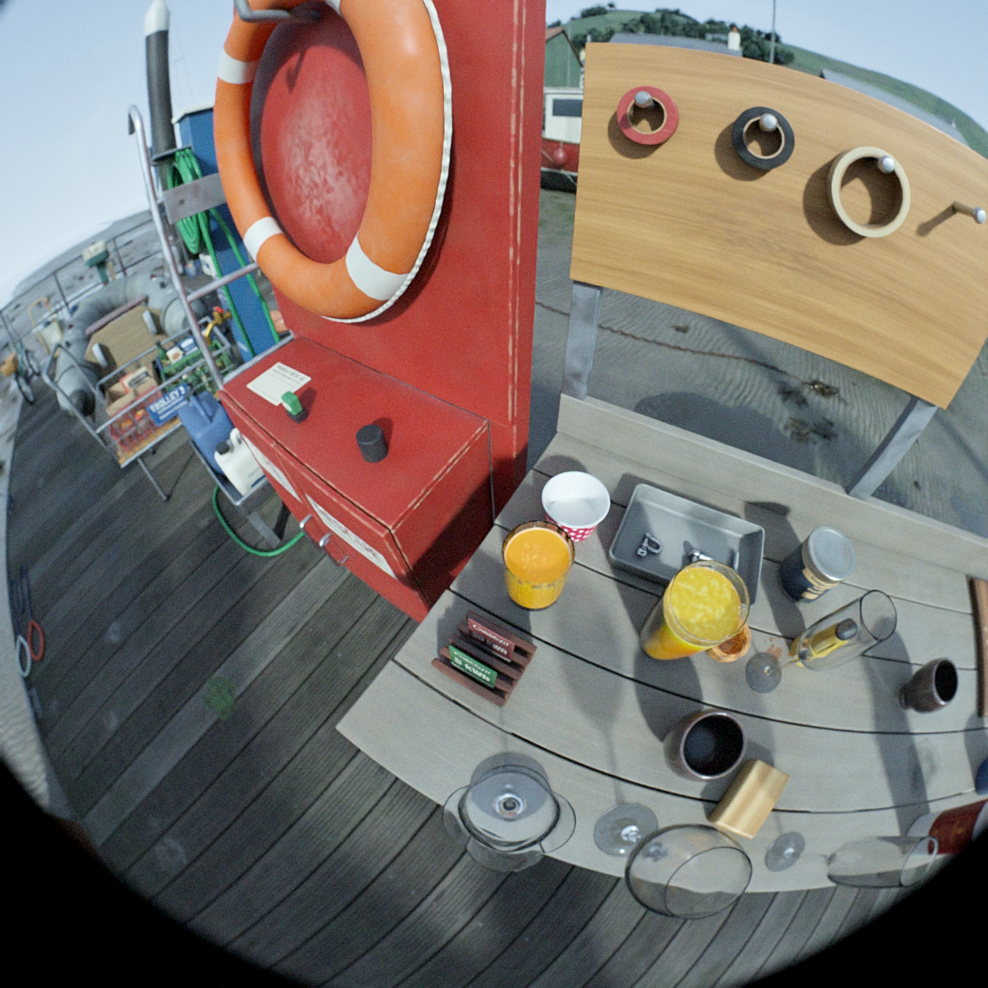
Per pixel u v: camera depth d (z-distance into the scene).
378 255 0.445
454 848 0.466
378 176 0.372
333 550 0.984
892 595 0.350
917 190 0.202
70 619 0.600
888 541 0.410
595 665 0.365
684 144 0.319
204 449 1.063
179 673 0.701
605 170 0.378
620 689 0.329
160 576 0.983
